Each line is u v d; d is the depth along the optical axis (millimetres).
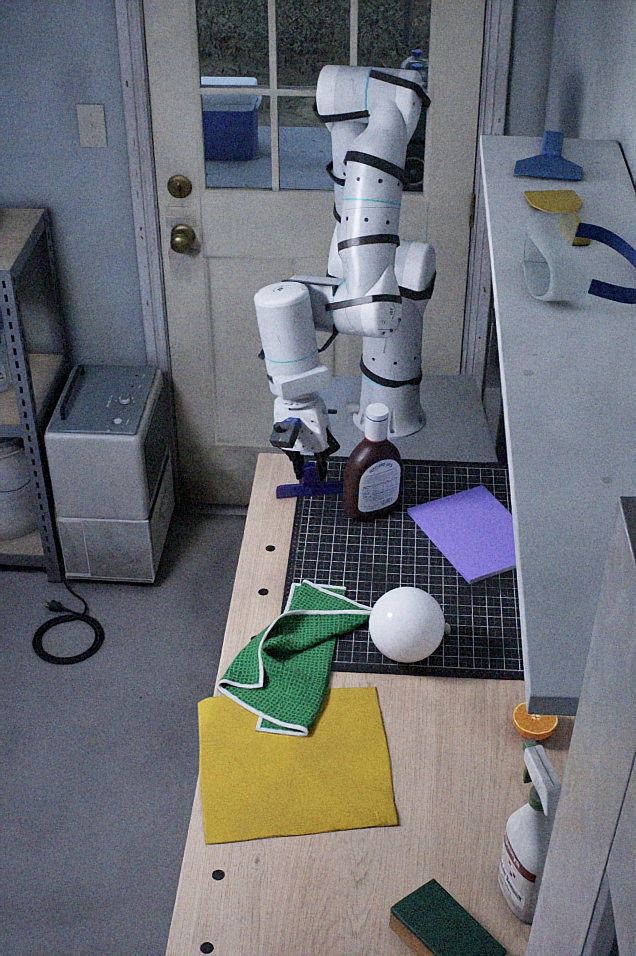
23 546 3522
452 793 1846
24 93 3043
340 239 2207
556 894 718
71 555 3452
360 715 1971
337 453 2616
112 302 3397
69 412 3268
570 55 2525
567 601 1079
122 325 3440
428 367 3442
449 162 3068
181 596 3500
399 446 2634
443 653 2077
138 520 3357
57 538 3483
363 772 1880
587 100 2275
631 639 548
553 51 2825
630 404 1323
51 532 3431
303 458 2393
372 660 2066
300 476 2389
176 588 3527
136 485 3279
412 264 2425
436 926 1611
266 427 3617
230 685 2023
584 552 1131
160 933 2640
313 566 2255
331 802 1834
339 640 2104
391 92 2148
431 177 3097
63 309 3423
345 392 2800
